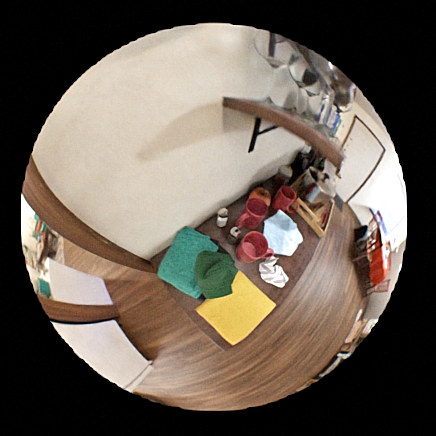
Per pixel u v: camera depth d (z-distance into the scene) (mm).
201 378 429
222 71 92
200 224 463
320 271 1112
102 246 178
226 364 584
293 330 757
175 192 261
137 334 691
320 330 641
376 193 793
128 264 298
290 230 460
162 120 126
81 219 122
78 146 61
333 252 1236
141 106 89
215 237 439
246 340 763
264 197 457
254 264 393
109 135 89
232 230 363
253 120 228
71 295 312
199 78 93
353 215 1673
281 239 415
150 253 373
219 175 323
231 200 508
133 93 66
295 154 673
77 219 111
